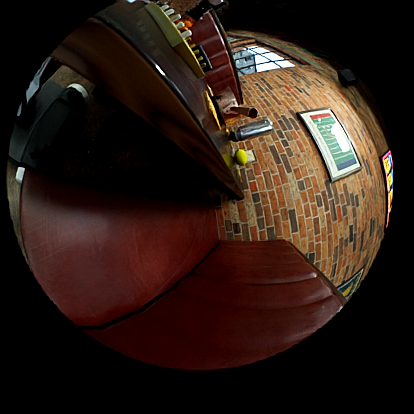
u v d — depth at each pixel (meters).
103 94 0.508
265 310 0.136
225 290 0.260
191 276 0.358
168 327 0.105
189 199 1.201
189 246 0.487
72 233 0.119
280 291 0.186
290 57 1.086
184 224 0.508
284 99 0.947
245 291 0.238
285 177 0.814
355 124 0.393
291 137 0.850
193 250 0.507
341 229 0.413
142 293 0.197
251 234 0.830
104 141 0.448
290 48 0.980
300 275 0.220
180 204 0.526
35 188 0.059
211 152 0.121
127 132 0.782
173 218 0.449
